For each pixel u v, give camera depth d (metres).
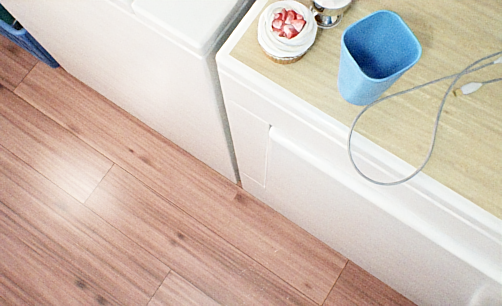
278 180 0.870
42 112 1.506
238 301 1.328
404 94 0.511
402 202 0.575
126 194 1.423
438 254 0.637
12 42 1.579
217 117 0.784
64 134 1.483
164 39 0.586
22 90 1.529
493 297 0.659
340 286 1.331
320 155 0.612
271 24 0.489
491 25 0.531
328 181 0.654
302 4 0.545
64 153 1.465
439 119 0.502
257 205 1.402
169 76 0.736
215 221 1.393
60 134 1.483
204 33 0.540
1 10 1.568
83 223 1.402
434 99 0.508
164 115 1.089
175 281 1.348
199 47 0.539
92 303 1.338
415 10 0.539
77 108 1.506
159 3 0.552
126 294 1.342
